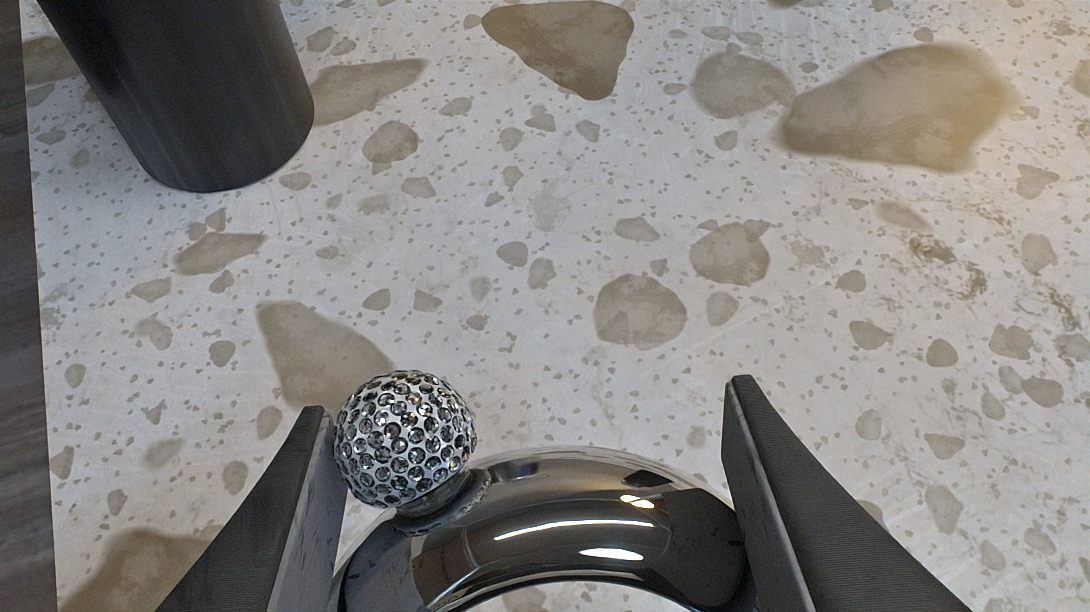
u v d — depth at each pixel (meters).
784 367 0.293
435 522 0.147
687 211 0.331
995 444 0.275
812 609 0.114
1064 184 0.328
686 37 0.381
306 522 0.137
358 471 0.145
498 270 0.321
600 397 0.291
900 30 0.376
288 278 0.324
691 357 0.297
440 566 0.143
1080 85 0.354
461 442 0.148
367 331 0.310
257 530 0.131
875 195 0.330
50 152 0.364
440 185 0.344
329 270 0.325
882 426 0.280
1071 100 0.350
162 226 0.340
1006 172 0.332
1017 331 0.296
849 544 0.121
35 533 0.279
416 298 0.316
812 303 0.306
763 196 0.332
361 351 0.305
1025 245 0.314
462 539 0.144
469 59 0.381
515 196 0.339
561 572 0.142
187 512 0.277
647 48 0.379
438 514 0.148
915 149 0.341
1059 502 0.265
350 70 0.381
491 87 0.371
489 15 0.396
